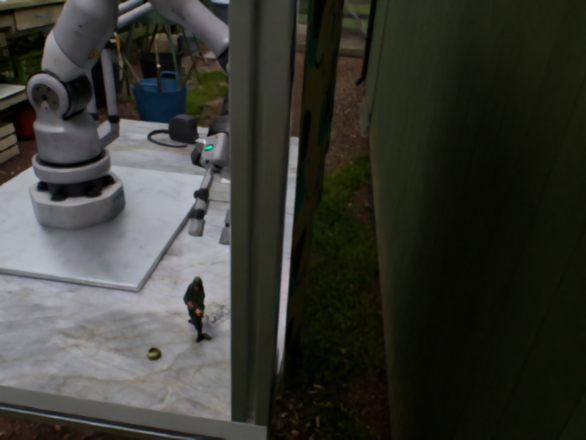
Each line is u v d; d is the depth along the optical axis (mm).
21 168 2665
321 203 2455
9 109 2956
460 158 904
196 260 720
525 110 614
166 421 490
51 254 689
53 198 739
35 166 726
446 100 1078
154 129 1223
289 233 807
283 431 1305
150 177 940
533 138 580
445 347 860
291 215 864
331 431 1298
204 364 540
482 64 828
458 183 899
